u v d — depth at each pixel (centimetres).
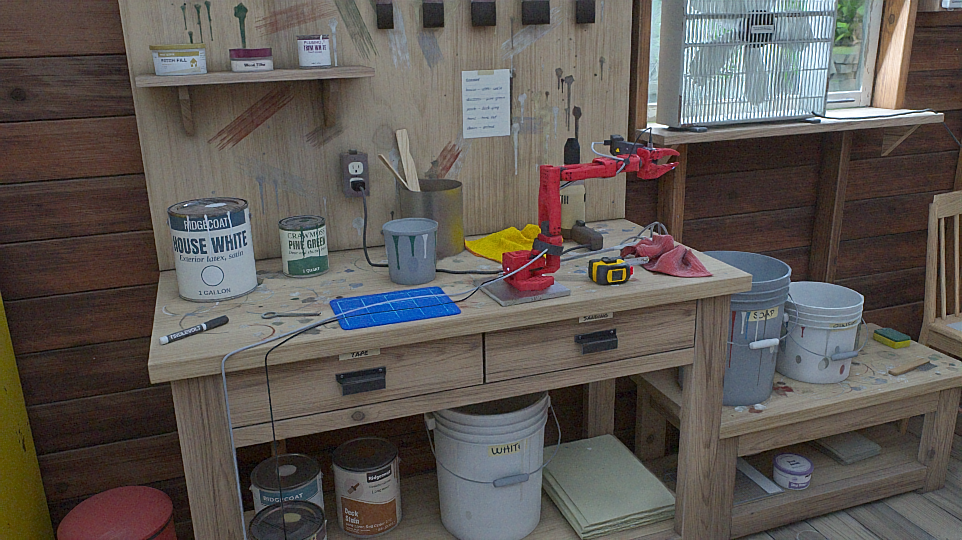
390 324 149.6
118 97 181.4
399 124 194.8
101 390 198.9
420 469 237.0
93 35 176.1
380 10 182.7
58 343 192.1
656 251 178.8
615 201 221.5
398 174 198.3
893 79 246.2
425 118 196.5
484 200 208.1
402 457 233.8
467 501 187.9
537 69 202.7
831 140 248.7
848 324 220.6
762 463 244.9
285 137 186.5
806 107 221.7
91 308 192.4
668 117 212.7
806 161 252.8
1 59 171.8
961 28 258.4
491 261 187.2
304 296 166.2
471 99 199.0
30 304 187.5
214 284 162.8
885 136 247.8
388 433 229.7
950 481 250.5
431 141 198.7
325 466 226.1
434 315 152.7
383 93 191.3
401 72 191.3
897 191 269.4
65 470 201.4
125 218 189.3
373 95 190.6
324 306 160.0
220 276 162.8
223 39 176.0
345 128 190.6
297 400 148.5
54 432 197.9
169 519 183.6
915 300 287.1
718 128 215.7
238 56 167.9
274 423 148.3
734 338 207.8
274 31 179.1
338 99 188.1
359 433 226.5
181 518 215.9
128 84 181.3
